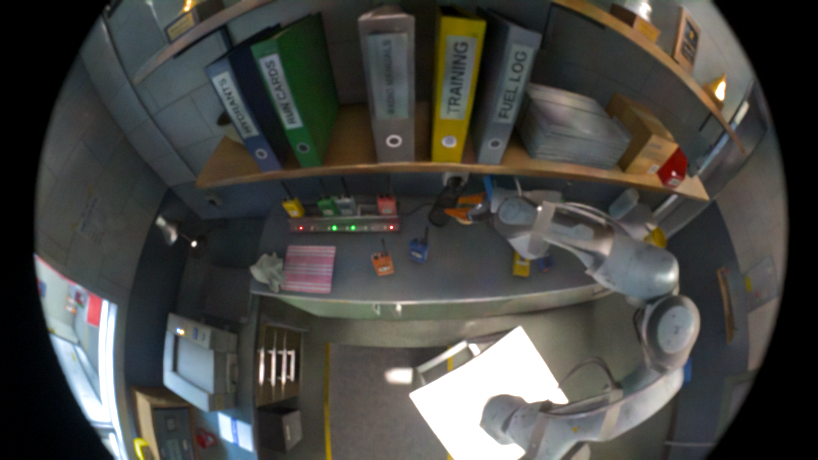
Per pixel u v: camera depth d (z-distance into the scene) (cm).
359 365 141.4
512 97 32.6
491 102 35.2
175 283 86.3
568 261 84.0
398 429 117.4
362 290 80.2
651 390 15.8
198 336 60.7
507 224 45.1
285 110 34.0
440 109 36.0
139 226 61.5
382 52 26.7
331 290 80.0
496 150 43.8
